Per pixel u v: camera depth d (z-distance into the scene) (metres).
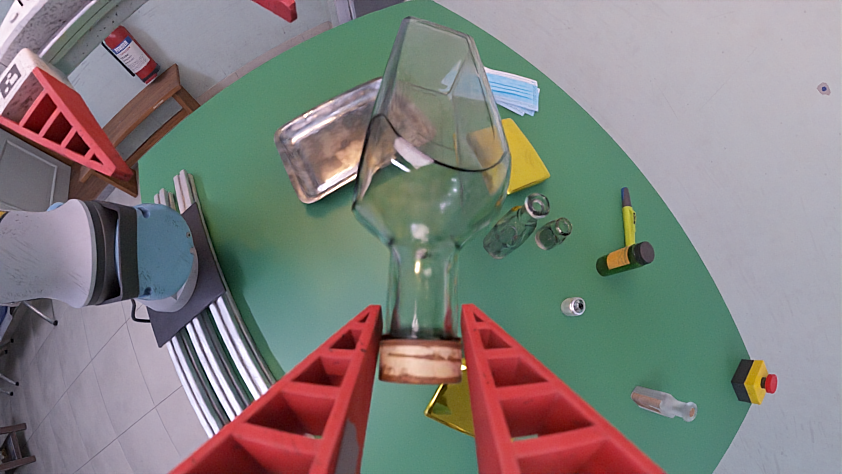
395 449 0.292
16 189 0.750
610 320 0.339
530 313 0.344
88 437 0.780
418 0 0.560
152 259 0.157
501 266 0.362
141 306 1.082
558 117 0.440
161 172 0.408
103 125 0.959
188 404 0.953
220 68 1.357
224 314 0.307
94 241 0.108
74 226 0.096
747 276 0.380
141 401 0.922
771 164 0.248
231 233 0.371
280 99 0.448
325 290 0.350
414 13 0.537
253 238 0.369
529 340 0.334
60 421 0.763
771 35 0.146
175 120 1.253
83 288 0.101
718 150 0.343
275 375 0.315
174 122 1.257
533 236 0.374
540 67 0.639
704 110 0.329
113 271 0.124
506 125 0.393
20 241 0.058
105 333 1.013
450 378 0.072
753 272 0.362
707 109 0.322
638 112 0.474
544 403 0.051
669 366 0.314
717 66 0.257
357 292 0.350
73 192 1.319
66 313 1.017
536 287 0.354
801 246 0.234
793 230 0.244
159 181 0.401
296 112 0.437
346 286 0.352
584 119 0.443
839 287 0.165
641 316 0.339
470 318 0.084
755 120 0.243
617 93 0.492
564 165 0.410
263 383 0.284
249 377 0.286
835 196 0.149
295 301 0.345
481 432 0.051
